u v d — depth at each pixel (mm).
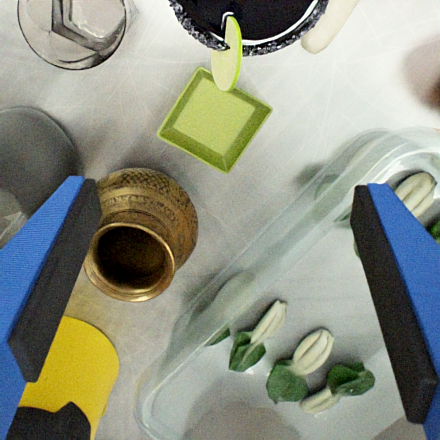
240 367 513
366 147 437
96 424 500
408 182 443
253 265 500
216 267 504
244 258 498
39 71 453
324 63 430
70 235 70
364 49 423
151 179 402
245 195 476
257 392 552
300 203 474
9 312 58
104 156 475
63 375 480
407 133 444
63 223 73
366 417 551
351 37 421
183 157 468
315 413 527
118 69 446
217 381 551
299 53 429
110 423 584
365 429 557
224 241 494
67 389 470
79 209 75
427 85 429
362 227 70
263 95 443
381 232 65
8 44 447
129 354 549
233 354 509
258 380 546
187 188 478
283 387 512
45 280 63
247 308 517
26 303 60
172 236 391
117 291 387
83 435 447
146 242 471
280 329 522
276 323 494
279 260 496
